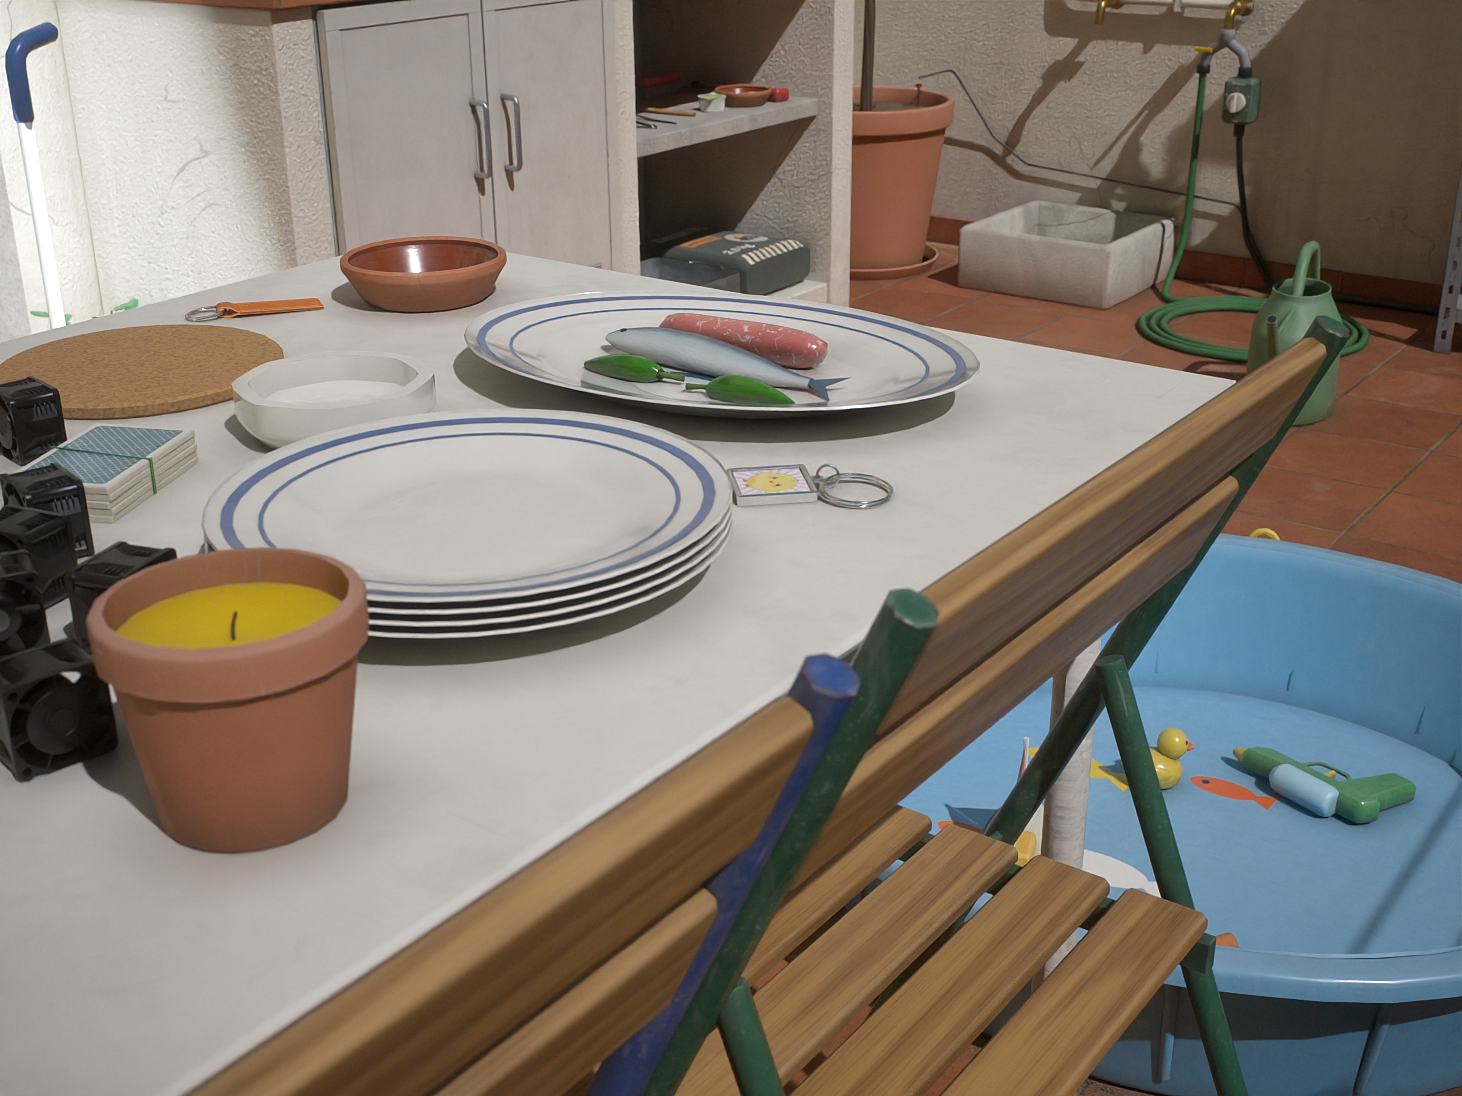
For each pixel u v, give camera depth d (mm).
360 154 2729
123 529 893
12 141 2851
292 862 606
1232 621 2249
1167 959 1009
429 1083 468
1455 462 3098
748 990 765
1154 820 1064
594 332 1178
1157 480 771
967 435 1016
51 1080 502
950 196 4663
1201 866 1897
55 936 567
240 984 543
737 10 3878
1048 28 4346
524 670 741
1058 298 4122
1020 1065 924
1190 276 4321
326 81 2650
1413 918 1805
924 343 1112
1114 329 3916
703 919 601
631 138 3279
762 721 541
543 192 3089
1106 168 4373
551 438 919
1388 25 3869
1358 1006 1475
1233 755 2120
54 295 2435
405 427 927
